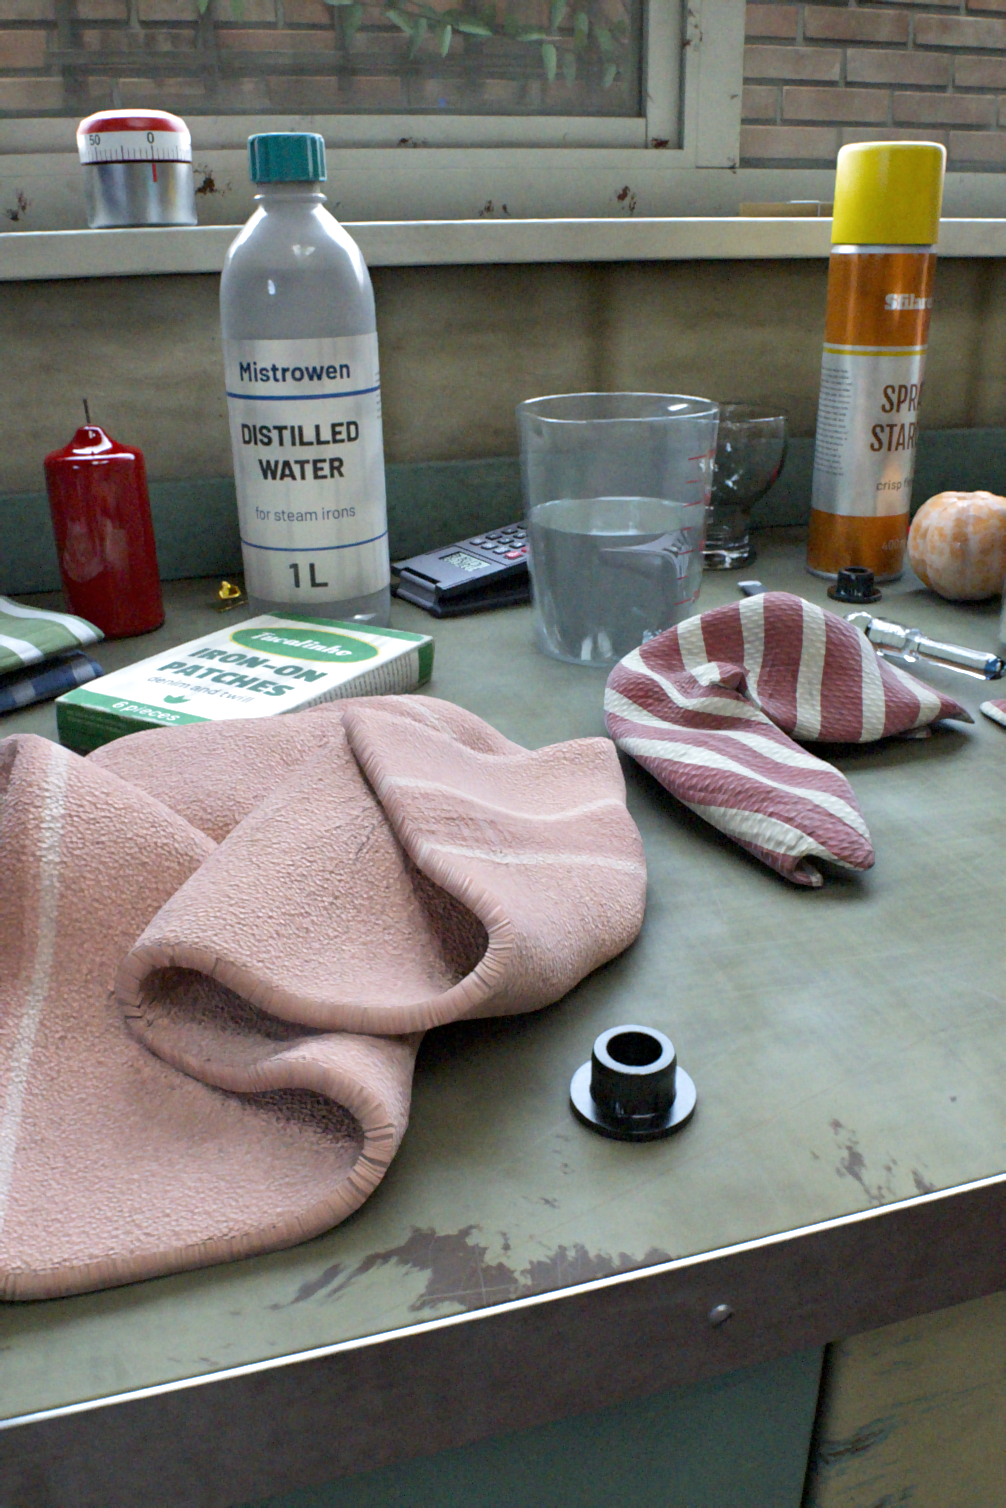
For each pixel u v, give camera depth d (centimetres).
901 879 38.0
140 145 64.3
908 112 237.4
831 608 65.1
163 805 33.2
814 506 70.3
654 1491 30.7
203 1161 26.0
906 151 60.4
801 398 82.1
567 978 30.6
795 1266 24.8
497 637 61.4
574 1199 25.6
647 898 37.2
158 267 65.1
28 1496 21.4
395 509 74.8
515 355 75.5
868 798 43.4
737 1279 24.4
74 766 32.4
